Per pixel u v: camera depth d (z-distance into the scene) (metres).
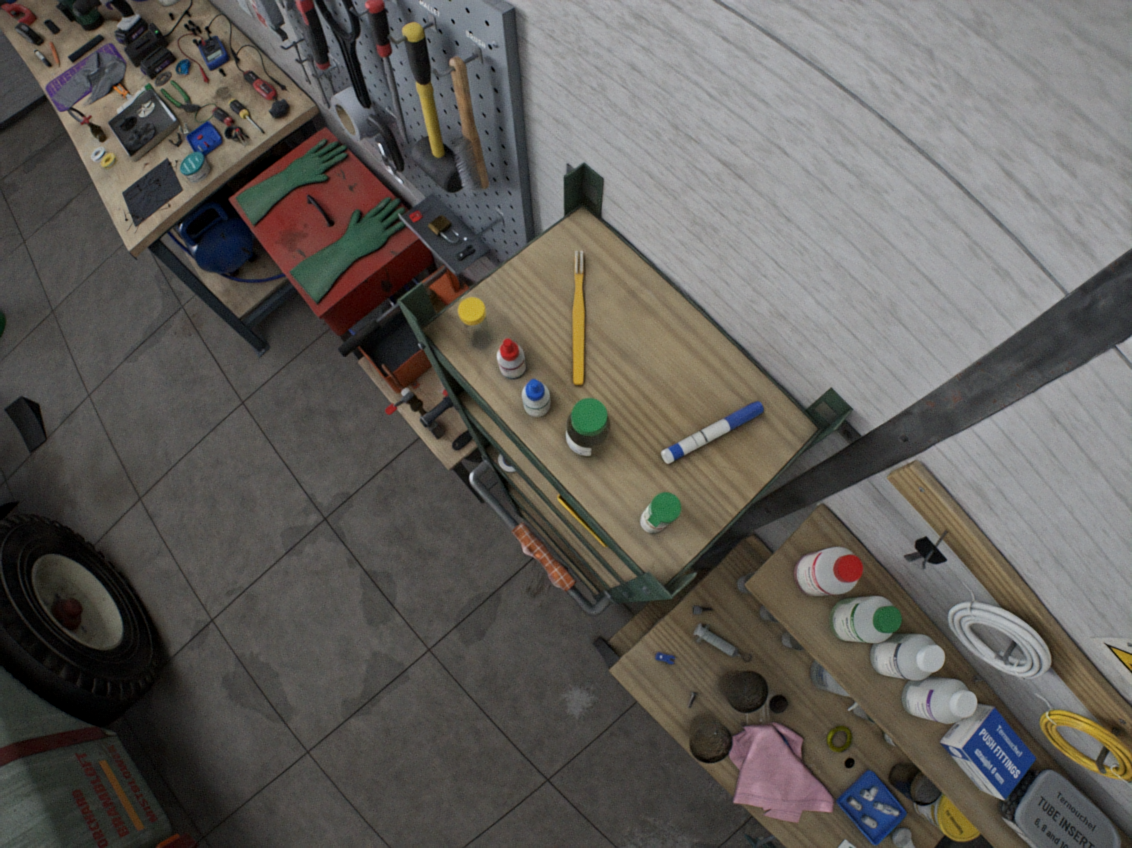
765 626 1.241
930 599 0.803
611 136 0.676
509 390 0.757
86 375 2.359
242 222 2.038
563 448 0.736
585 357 0.770
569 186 0.783
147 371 2.364
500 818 1.890
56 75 1.769
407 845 1.846
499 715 1.998
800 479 0.898
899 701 0.798
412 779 1.922
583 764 1.949
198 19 1.827
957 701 0.675
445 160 0.966
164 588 2.096
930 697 0.721
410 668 2.041
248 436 2.283
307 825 1.852
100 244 2.569
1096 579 0.477
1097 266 0.312
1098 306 0.325
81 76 1.734
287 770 1.913
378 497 2.219
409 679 2.029
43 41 1.825
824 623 0.835
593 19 0.544
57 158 2.762
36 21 1.866
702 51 0.473
